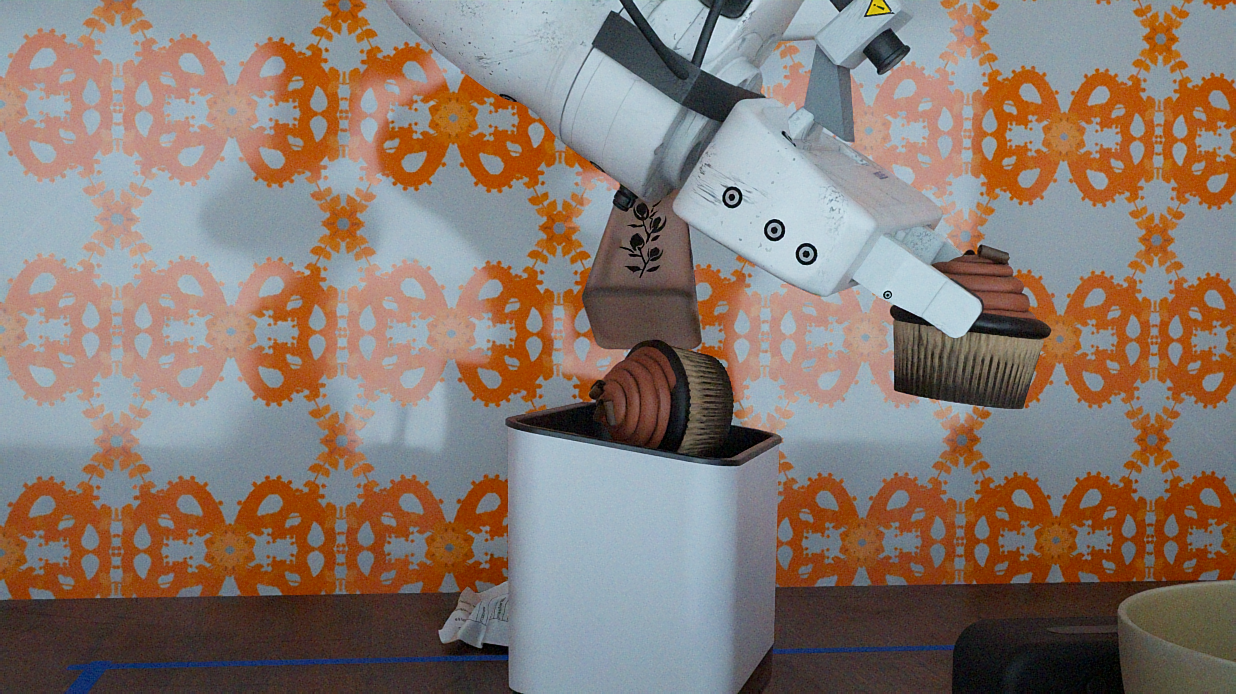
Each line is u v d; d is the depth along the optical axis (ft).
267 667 2.975
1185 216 4.049
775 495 2.762
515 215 3.779
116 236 3.637
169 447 3.669
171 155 3.651
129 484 3.658
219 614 3.478
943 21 3.932
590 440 2.352
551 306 3.799
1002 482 3.992
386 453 3.748
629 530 2.344
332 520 3.733
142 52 3.634
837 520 3.927
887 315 3.932
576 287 3.808
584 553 2.364
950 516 3.973
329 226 3.712
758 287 3.878
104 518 3.651
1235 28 4.055
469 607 3.306
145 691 2.779
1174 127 4.037
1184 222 4.049
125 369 3.649
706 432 2.504
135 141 3.637
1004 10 3.956
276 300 3.698
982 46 3.950
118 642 3.178
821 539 3.922
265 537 3.710
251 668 2.965
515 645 2.416
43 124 3.604
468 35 2.158
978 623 2.101
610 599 2.356
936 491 3.965
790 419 3.901
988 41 3.952
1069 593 3.866
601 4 2.086
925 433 3.956
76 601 3.609
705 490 2.320
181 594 3.683
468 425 3.777
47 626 3.327
